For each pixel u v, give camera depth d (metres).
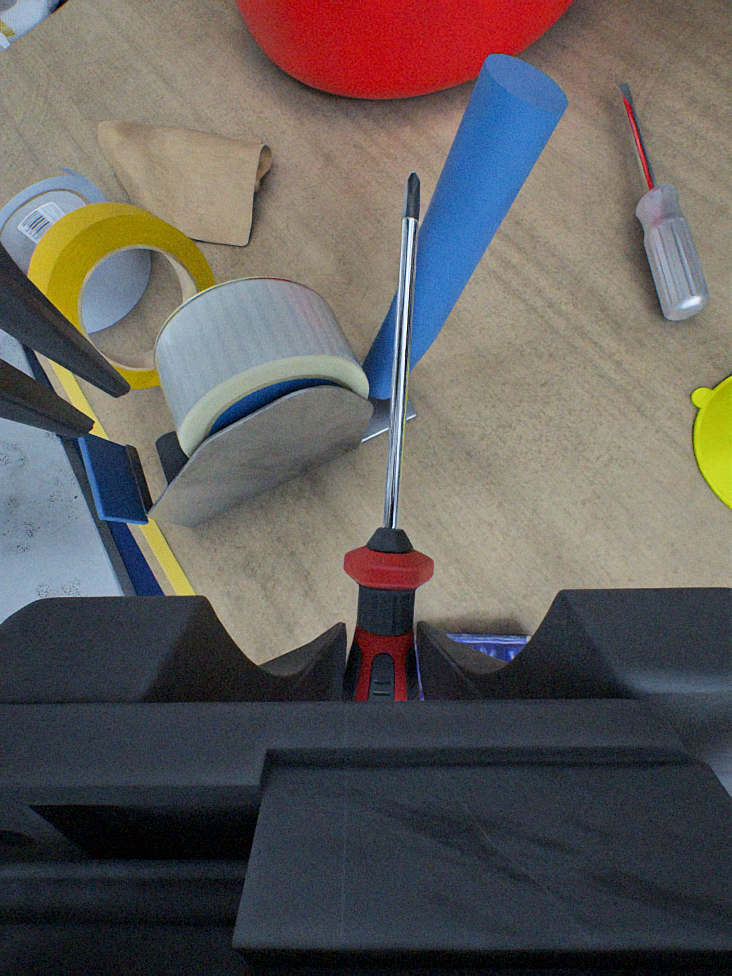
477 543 0.232
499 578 0.227
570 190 0.273
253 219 0.310
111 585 0.301
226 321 0.152
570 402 0.242
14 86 0.391
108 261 0.276
